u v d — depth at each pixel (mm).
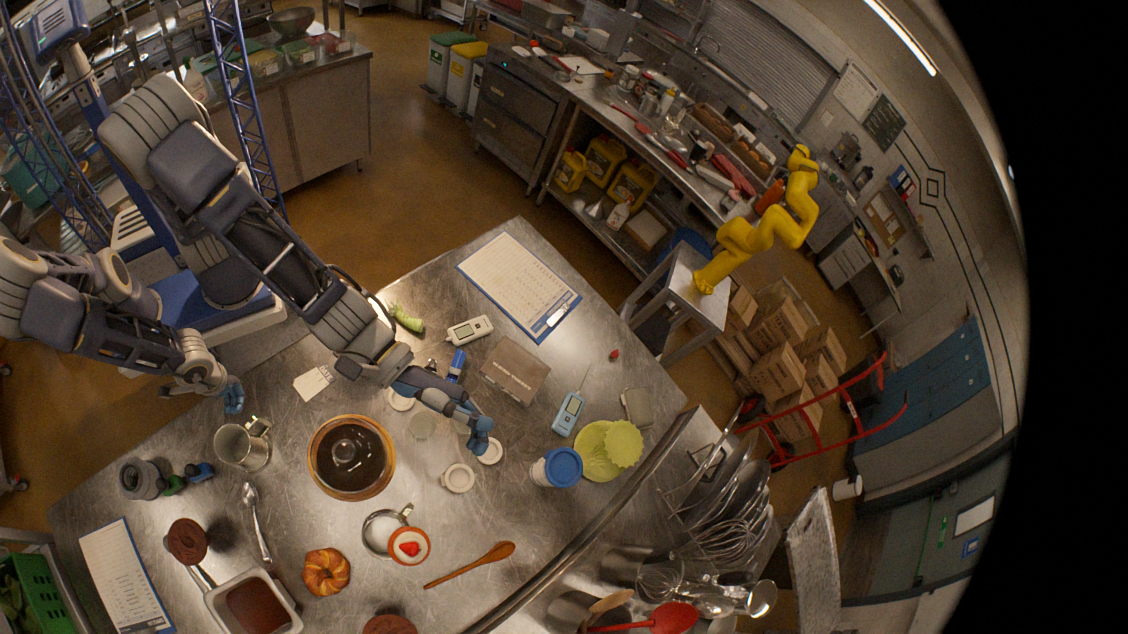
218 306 717
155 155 264
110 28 1975
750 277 2398
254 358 1550
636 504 737
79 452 1340
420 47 3493
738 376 1885
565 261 1104
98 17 2801
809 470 1642
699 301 1309
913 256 1551
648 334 1724
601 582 640
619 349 981
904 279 1771
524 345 960
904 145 1166
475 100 2510
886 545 817
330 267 425
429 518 745
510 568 703
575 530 749
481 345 948
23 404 1354
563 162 2053
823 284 2605
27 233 949
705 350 2013
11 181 775
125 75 2051
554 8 2027
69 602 457
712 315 1285
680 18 2718
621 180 2065
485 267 1055
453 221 2250
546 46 1903
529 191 2352
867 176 1752
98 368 1576
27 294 242
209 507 691
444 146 2597
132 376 693
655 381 945
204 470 691
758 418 1794
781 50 2059
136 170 261
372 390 868
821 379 1449
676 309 1821
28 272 235
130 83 2151
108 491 649
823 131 2178
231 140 1536
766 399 1716
